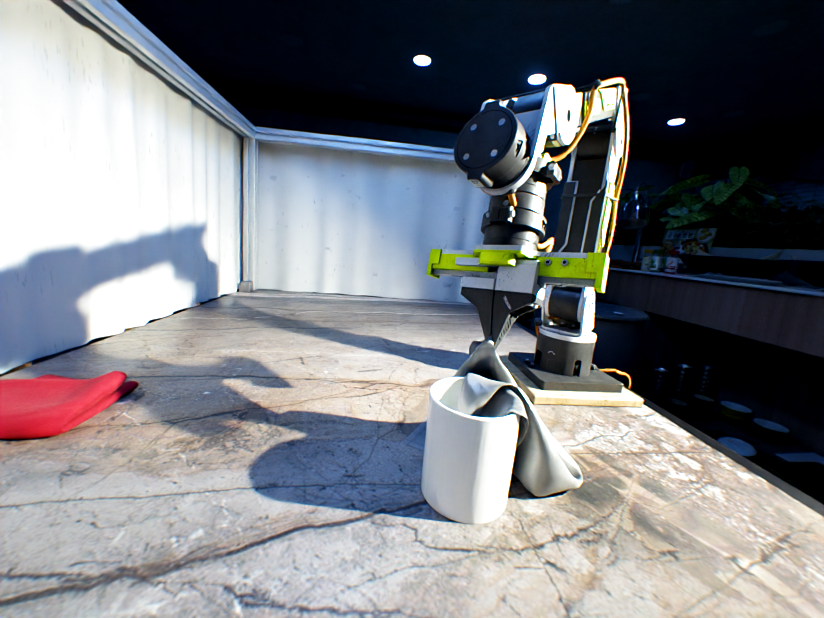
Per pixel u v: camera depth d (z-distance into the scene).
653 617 0.207
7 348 0.455
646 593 0.223
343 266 1.313
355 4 2.556
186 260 0.878
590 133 0.508
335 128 4.544
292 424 0.390
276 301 1.078
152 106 0.704
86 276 0.582
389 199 1.280
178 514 0.254
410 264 1.322
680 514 0.297
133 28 0.583
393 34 2.895
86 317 0.581
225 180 1.067
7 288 0.451
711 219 2.040
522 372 0.583
